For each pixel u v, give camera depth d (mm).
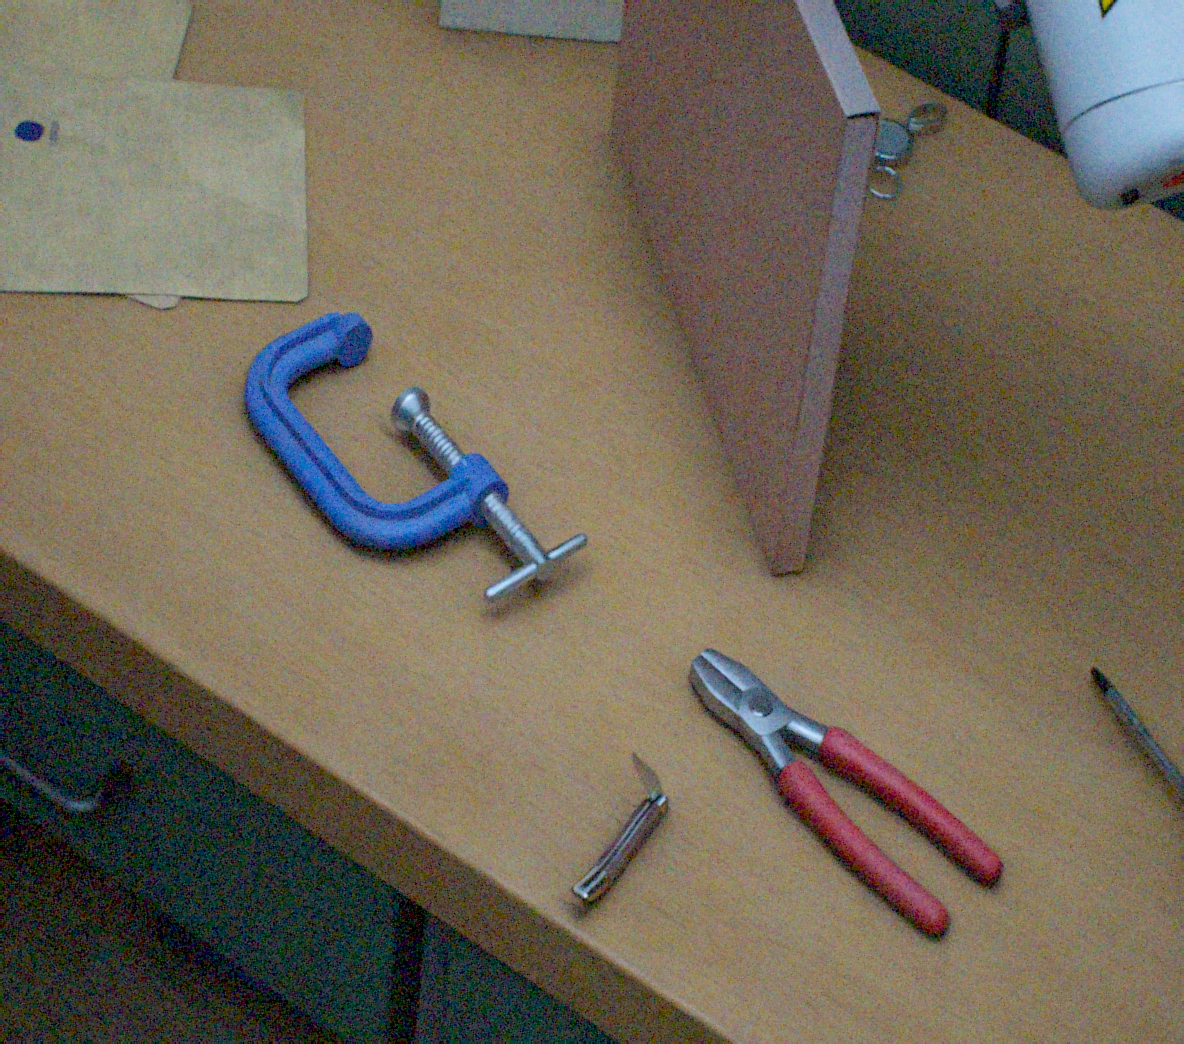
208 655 1560
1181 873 1539
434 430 1650
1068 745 1585
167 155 1797
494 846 1502
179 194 1777
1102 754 1584
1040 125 1910
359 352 1700
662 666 1589
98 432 1652
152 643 1562
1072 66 1375
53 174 1774
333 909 1609
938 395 1743
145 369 1686
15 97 1810
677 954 1472
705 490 1674
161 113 1820
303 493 1640
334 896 1603
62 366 1681
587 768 1540
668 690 1579
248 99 1838
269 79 1857
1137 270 1832
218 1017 2333
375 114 1847
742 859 1514
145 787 1653
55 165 1779
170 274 1733
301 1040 2328
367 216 1787
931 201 1852
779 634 1612
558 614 1604
